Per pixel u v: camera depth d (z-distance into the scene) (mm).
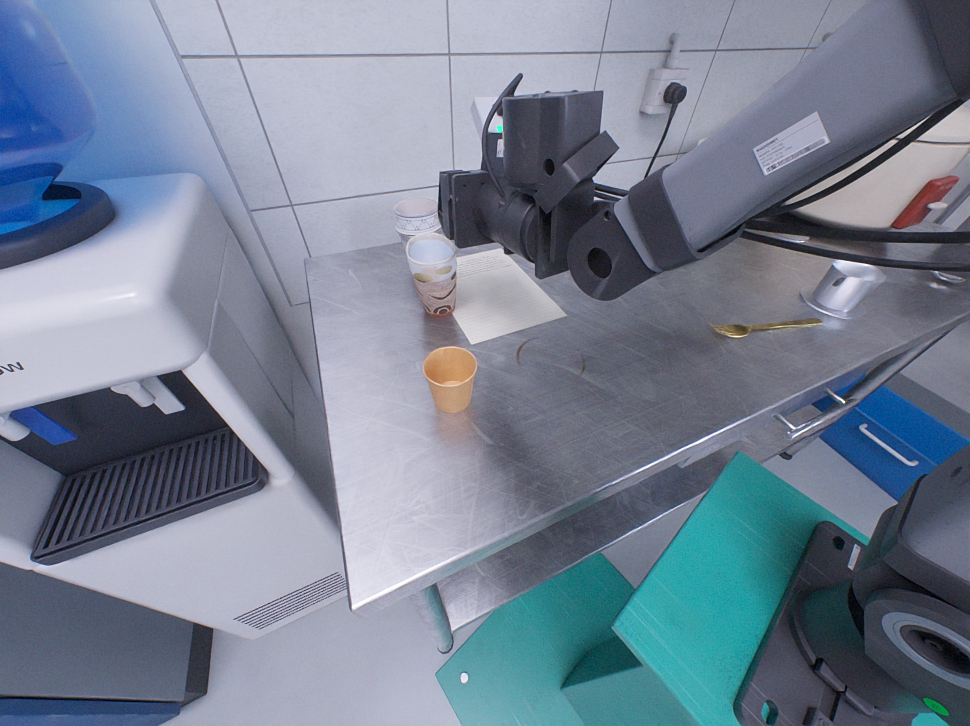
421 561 311
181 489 496
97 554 462
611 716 598
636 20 648
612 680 517
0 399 300
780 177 155
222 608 693
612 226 231
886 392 1263
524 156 265
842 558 296
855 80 127
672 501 901
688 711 237
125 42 430
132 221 380
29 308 276
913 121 128
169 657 726
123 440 492
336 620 910
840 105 132
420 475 368
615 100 729
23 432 372
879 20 118
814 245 759
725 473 358
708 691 243
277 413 525
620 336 533
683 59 733
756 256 719
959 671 171
